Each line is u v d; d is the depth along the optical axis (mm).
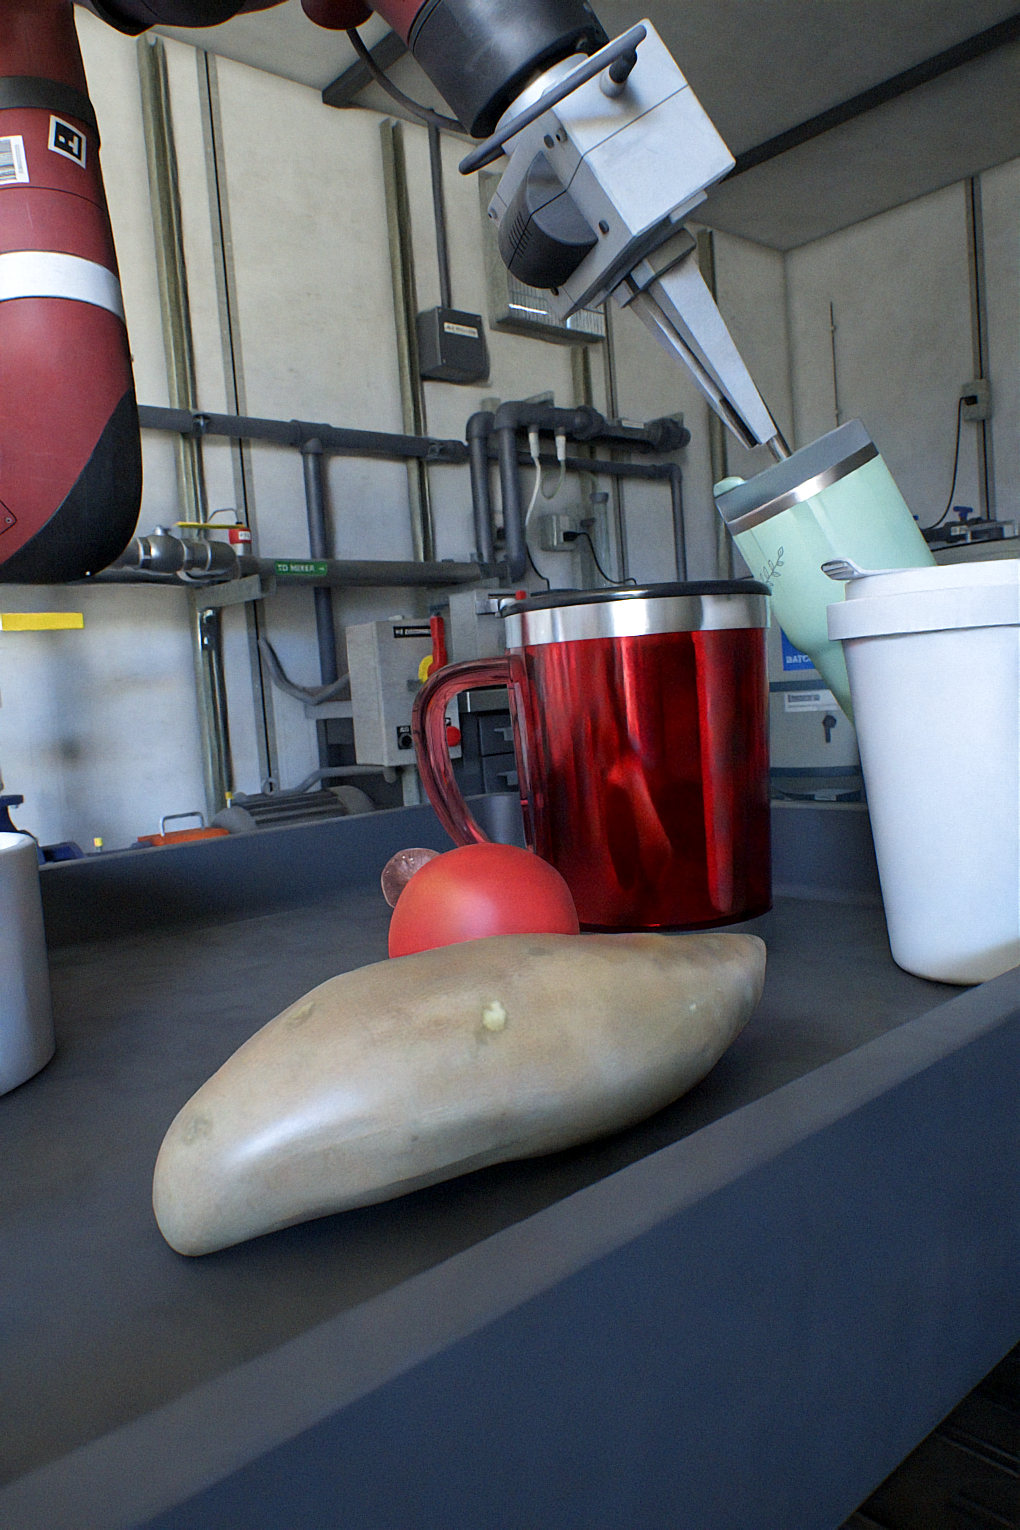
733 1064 320
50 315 719
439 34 527
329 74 2674
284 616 2672
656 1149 267
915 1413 188
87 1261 233
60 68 746
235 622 2585
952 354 3631
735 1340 155
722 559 3780
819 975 404
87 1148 294
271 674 2580
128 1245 239
